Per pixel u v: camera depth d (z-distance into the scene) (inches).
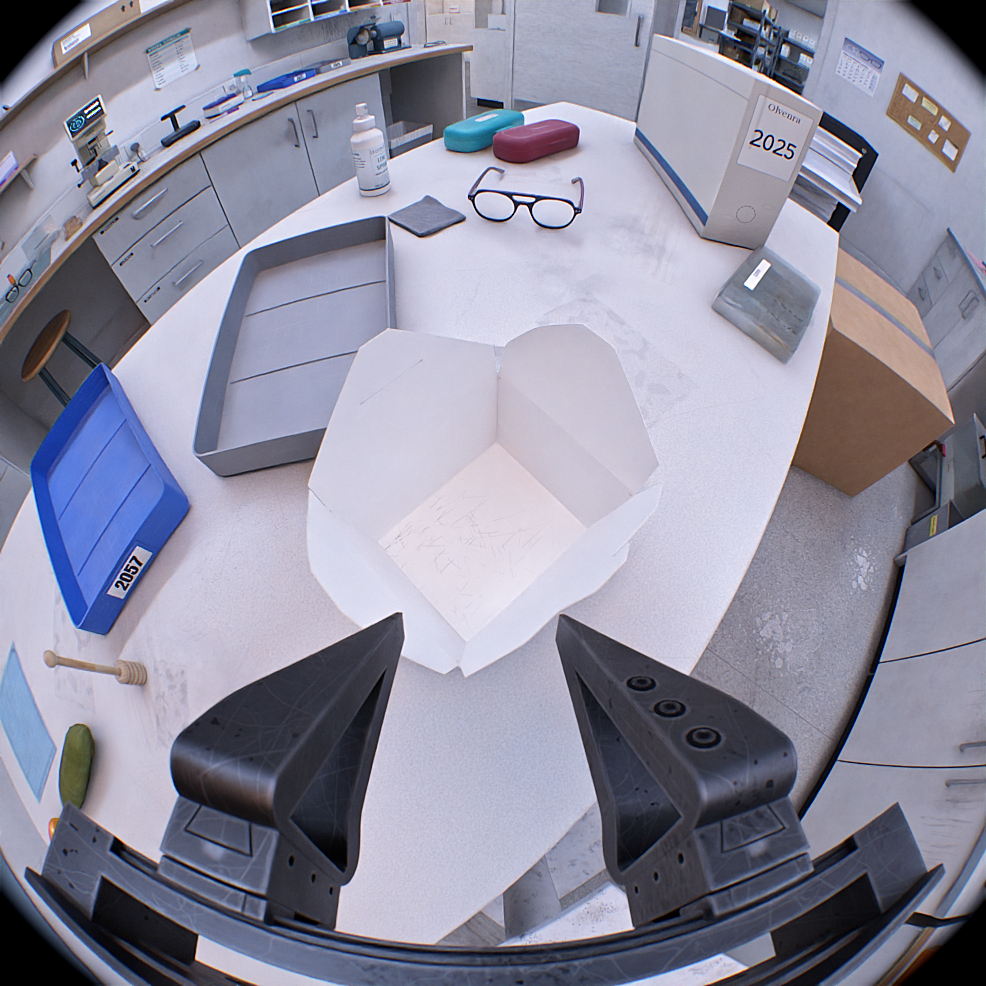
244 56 33.02
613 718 3.03
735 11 63.23
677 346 14.07
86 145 18.99
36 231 23.03
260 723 2.13
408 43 54.38
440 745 9.24
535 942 8.13
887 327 32.88
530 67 78.08
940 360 47.70
